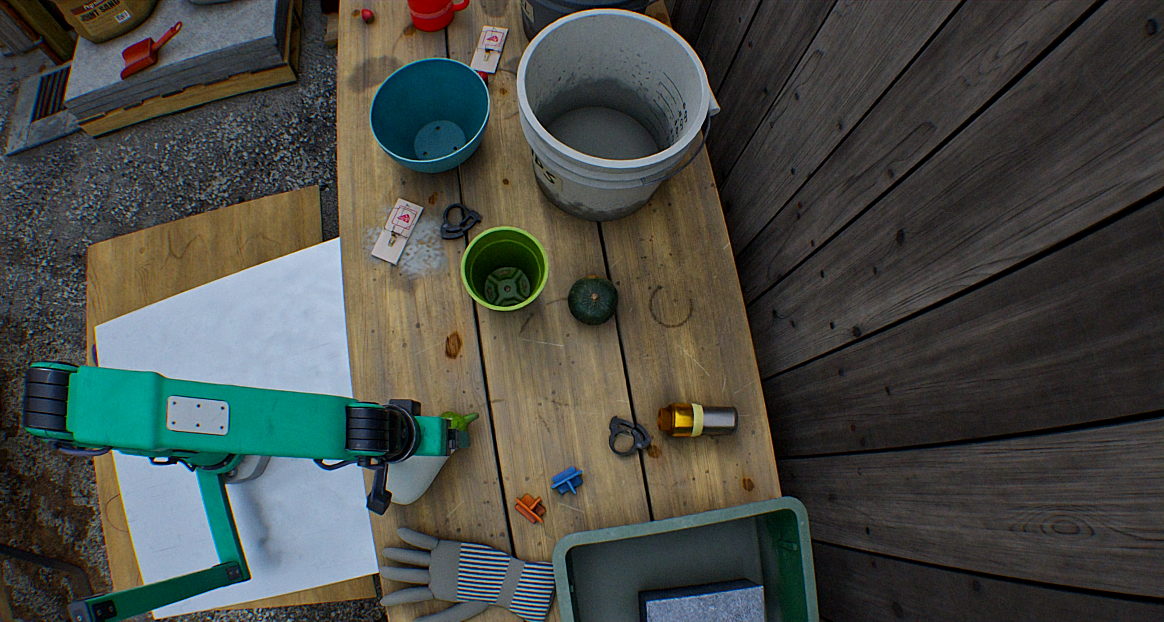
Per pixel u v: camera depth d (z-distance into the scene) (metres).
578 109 1.058
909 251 0.639
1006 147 0.457
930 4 0.508
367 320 0.956
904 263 0.653
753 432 0.961
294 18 1.894
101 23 1.539
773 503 0.790
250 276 1.088
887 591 0.743
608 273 1.014
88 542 1.512
